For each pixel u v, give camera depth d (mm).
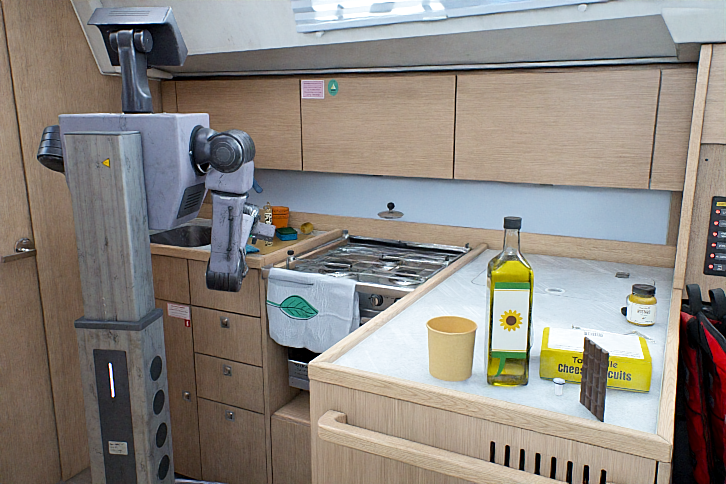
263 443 2145
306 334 1933
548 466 1011
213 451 2266
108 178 1362
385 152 2201
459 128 2061
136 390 1453
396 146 2177
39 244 2184
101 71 2344
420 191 2361
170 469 1592
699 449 1504
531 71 2027
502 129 1997
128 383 1451
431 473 1116
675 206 1970
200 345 2190
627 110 1822
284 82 2333
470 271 1893
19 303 2151
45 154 1551
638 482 950
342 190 2516
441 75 2165
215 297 2112
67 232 2286
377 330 1407
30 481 2261
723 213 1579
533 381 1155
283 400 2175
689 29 1453
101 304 1434
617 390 1120
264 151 2438
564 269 1912
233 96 2452
